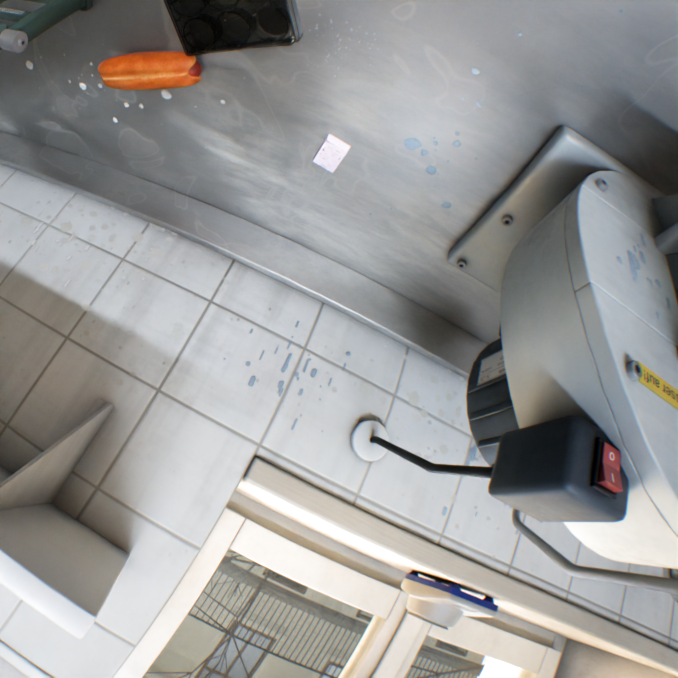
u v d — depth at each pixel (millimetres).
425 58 242
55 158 680
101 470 458
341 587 584
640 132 146
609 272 127
